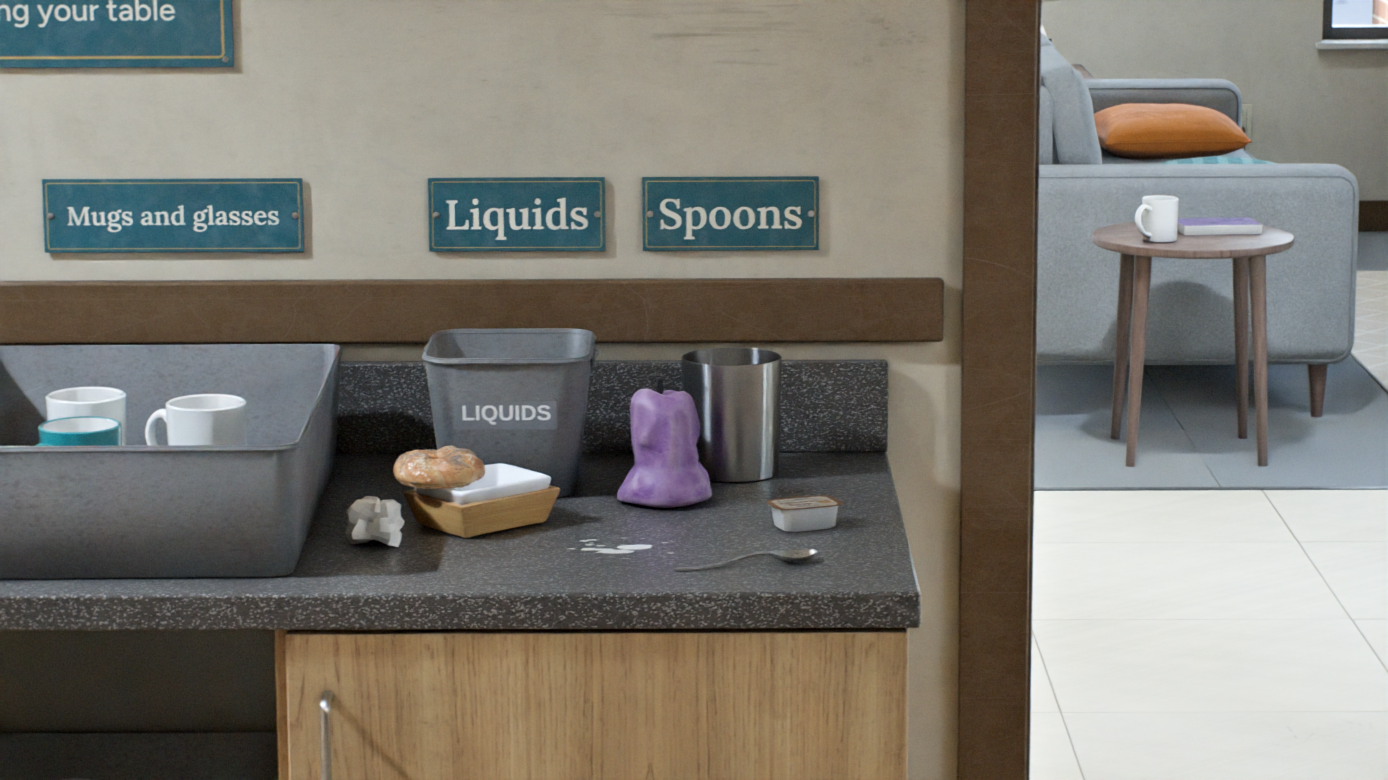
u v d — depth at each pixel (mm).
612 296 3797
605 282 3795
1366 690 6120
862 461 3782
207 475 3268
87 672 3883
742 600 3240
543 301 3798
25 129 3780
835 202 3793
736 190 3785
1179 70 11124
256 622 3245
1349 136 11163
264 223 3793
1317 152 11173
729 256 3804
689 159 3784
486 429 3590
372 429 3821
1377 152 11173
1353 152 11173
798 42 3759
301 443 3283
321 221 3798
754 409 3668
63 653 3879
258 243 3798
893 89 3768
